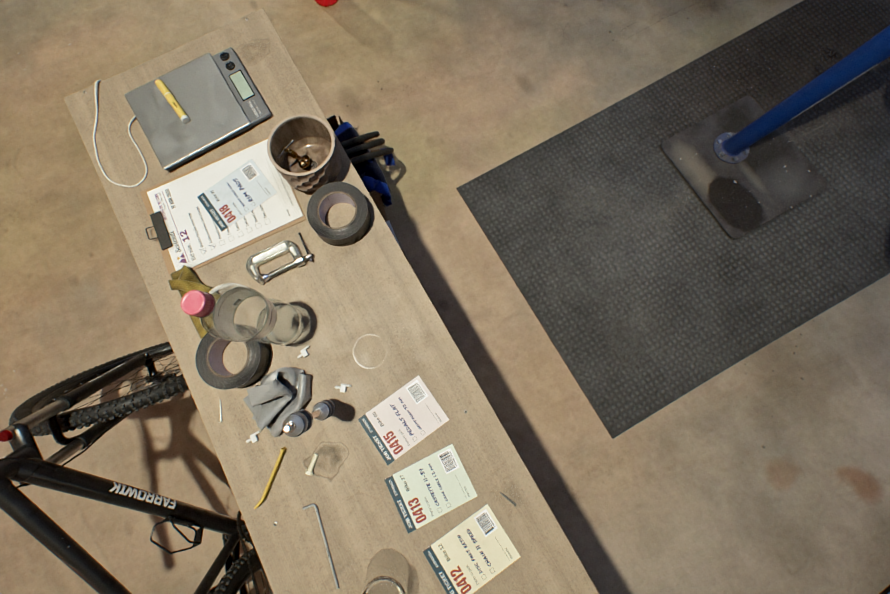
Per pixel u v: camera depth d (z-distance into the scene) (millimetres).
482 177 1919
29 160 1977
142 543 1615
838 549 1576
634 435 1670
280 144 794
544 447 1665
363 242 814
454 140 1965
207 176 844
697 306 1774
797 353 1729
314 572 691
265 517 710
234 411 749
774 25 2062
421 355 765
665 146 1925
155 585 1584
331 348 770
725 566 1568
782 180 1879
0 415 1728
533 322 1774
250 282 800
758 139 1771
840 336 1742
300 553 697
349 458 728
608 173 1913
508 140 1961
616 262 1822
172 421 1710
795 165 1893
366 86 2037
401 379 756
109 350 1778
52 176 1958
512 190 1901
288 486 720
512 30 2092
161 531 1623
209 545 1609
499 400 1708
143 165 857
